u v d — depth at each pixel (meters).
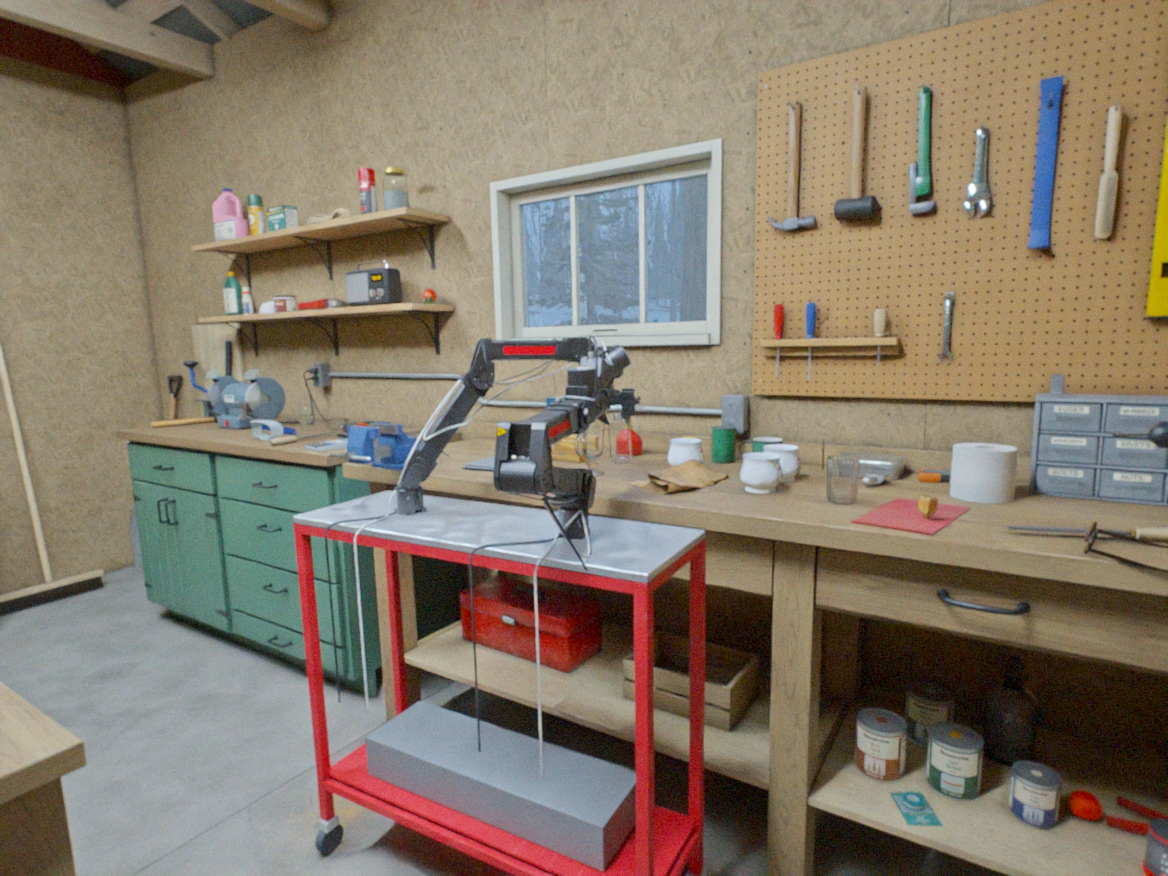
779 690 1.462
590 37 2.156
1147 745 1.615
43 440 3.580
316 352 3.159
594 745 2.115
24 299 3.472
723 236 2.009
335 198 2.933
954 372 1.706
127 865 1.660
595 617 2.139
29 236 3.472
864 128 1.720
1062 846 1.314
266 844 1.721
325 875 1.616
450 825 1.468
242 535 2.585
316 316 2.882
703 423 2.130
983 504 1.444
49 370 3.581
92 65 3.650
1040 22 1.515
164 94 3.557
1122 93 1.456
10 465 3.470
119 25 2.938
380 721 2.275
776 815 1.509
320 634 2.390
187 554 2.853
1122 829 1.350
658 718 1.789
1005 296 1.624
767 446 1.763
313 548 2.339
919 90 1.662
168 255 3.765
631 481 1.753
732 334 2.037
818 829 1.734
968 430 1.729
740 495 1.572
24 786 0.858
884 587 1.313
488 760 1.530
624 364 1.642
